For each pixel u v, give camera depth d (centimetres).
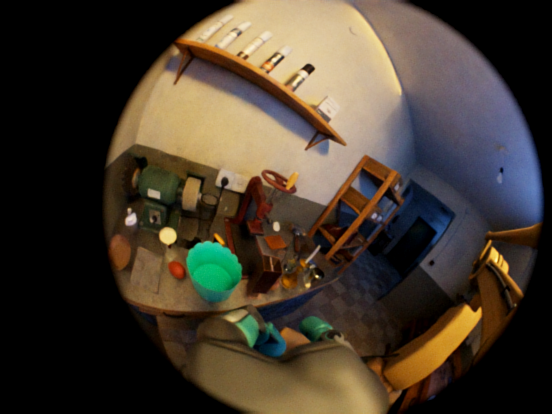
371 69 56.0
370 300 195.7
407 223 443.4
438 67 29.8
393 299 180.5
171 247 23.4
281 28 18.8
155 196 20.4
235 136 48.0
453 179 138.7
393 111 93.9
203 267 34.0
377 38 35.1
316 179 95.5
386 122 98.4
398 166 166.3
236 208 70.7
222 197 61.0
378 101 78.7
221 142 45.2
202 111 30.5
